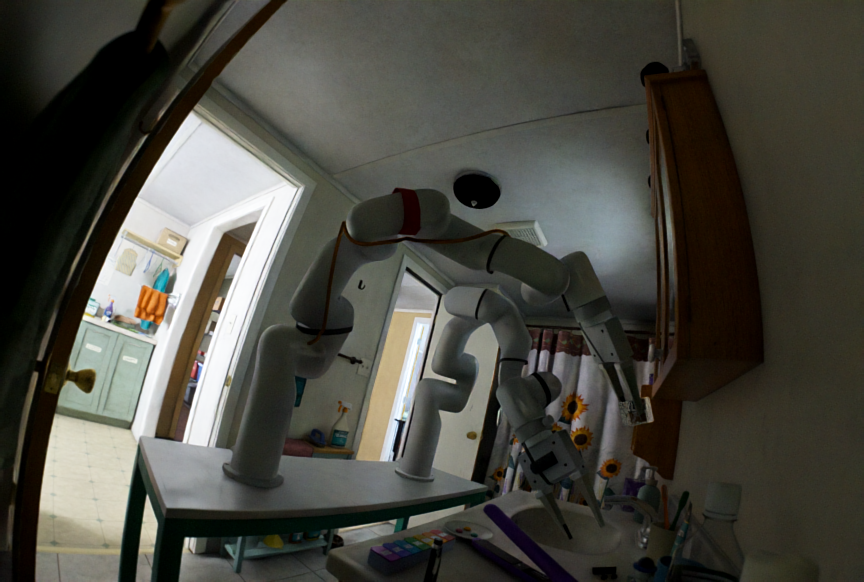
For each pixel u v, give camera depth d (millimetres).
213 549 1253
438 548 376
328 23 937
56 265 164
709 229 466
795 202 266
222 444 1360
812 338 235
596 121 1116
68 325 410
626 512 1084
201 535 353
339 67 1127
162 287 2617
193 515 348
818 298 226
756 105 329
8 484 582
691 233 481
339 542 1821
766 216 357
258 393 572
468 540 579
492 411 2863
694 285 454
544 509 944
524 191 1652
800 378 253
